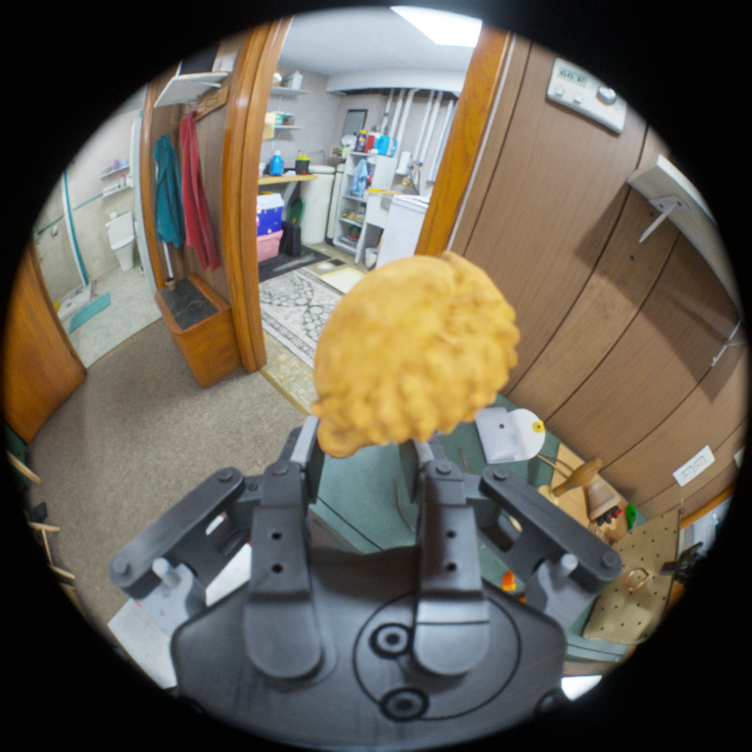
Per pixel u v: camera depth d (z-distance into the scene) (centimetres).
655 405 25.7
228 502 6.3
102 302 157.7
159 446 99.7
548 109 14.2
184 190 62.6
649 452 28.7
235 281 98.5
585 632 15.2
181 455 101.2
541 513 5.6
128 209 173.4
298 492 6.7
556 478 37.0
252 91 37.6
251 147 58.9
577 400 37.9
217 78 29.4
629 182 13.4
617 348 28.5
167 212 89.7
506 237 32.8
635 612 9.5
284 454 9.2
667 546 13.2
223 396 129.8
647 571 13.8
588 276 27.1
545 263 31.0
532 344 39.6
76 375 92.2
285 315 185.4
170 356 138.2
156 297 109.2
